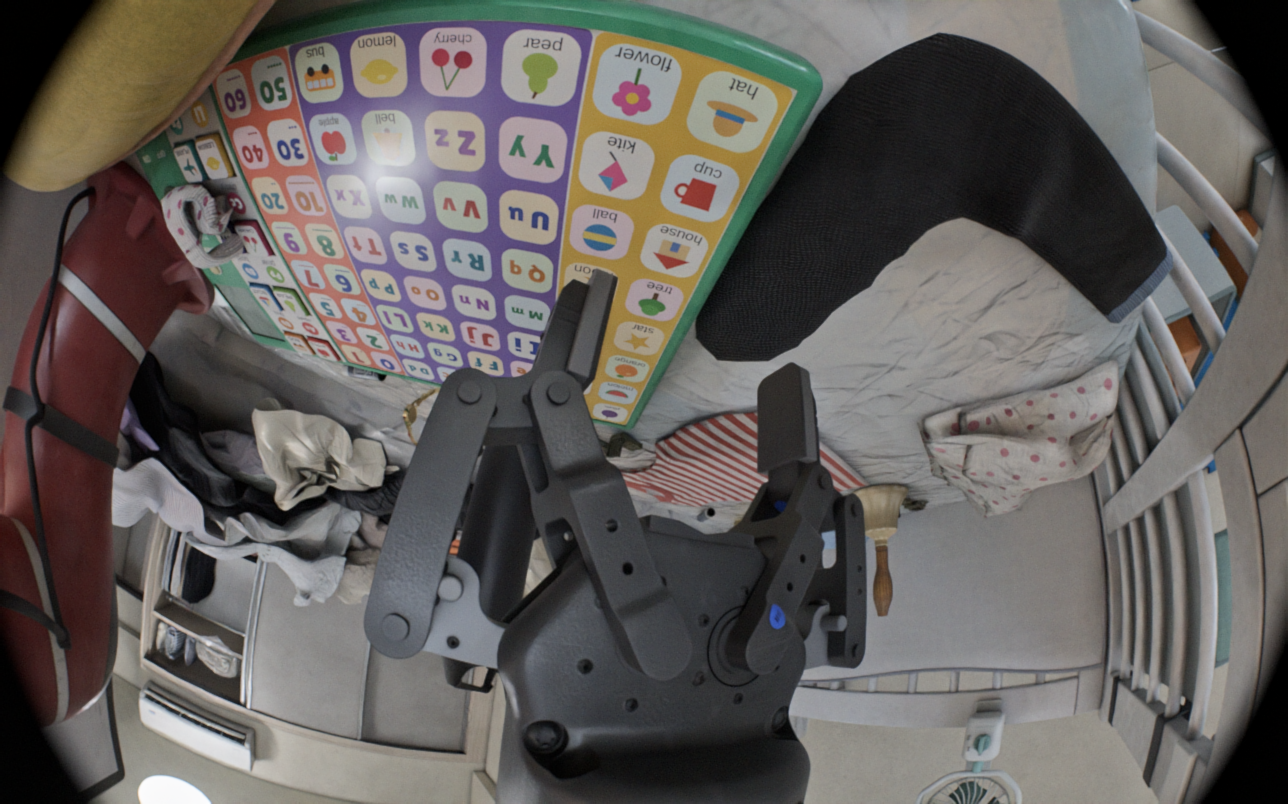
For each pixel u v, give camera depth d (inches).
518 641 2.48
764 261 6.25
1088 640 8.60
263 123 3.13
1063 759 10.39
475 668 96.02
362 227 5.49
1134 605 6.32
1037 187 3.13
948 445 9.33
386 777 61.68
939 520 19.54
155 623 35.55
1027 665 11.05
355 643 75.81
